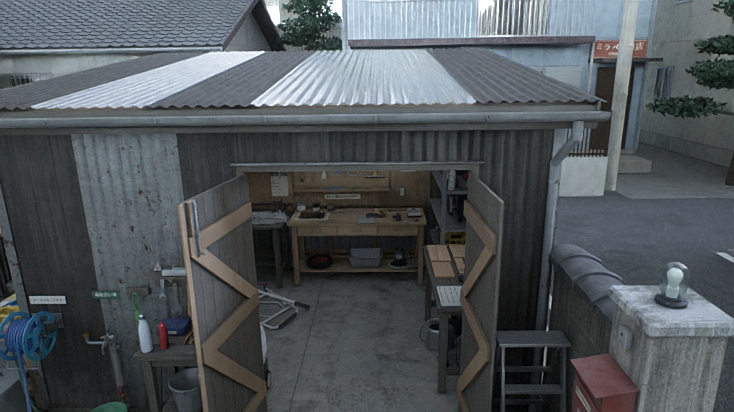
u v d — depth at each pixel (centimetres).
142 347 304.8
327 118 264.8
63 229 329.1
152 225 325.6
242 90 324.4
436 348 443.0
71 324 348.9
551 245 316.7
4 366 429.5
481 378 283.9
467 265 317.2
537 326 333.1
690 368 188.1
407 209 579.8
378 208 609.2
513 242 325.3
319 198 608.9
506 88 312.0
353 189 590.5
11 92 328.1
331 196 607.8
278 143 309.6
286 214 596.3
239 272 308.4
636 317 190.8
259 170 313.6
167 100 294.7
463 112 273.1
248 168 313.4
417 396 382.5
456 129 275.7
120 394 353.2
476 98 276.9
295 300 544.4
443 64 439.0
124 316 344.4
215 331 280.2
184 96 303.9
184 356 302.7
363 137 306.8
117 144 311.3
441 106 273.9
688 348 185.8
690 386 190.3
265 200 611.0
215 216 276.4
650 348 186.4
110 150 312.4
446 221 509.3
